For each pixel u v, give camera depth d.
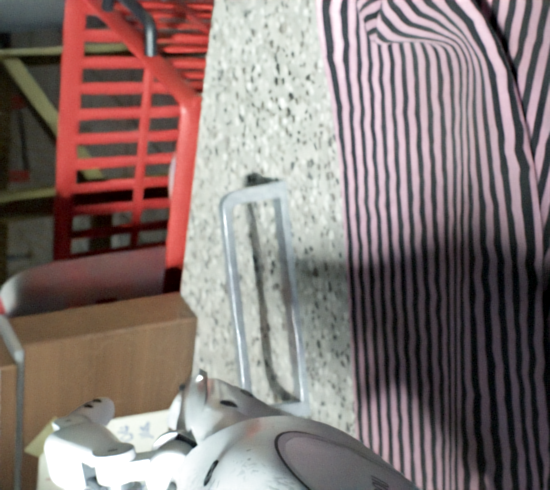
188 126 0.927
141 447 0.897
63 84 1.163
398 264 0.621
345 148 0.651
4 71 1.630
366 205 0.640
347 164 0.652
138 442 0.893
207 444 0.381
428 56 0.573
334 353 0.695
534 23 0.504
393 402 0.642
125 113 1.206
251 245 0.772
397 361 0.633
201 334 0.860
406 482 0.333
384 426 0.653
